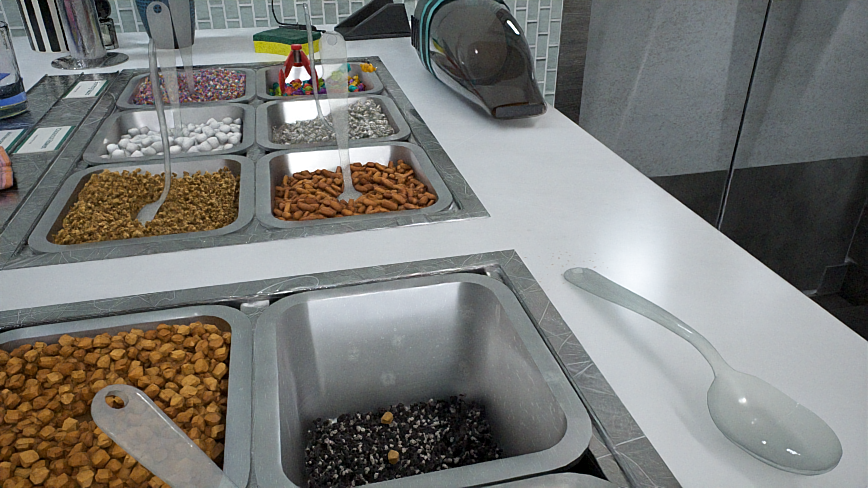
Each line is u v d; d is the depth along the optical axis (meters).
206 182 0.600
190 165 0.627
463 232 0.497
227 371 0.373
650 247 0.476
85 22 0.929
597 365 0.359
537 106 0.697
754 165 1.725
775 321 0.396
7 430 0.336
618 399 0.333
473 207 0.532
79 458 0.309
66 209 0.542
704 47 1.529
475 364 0.456
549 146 0.661
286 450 0.329
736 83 1.595
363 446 0.425
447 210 0.540
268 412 0.328
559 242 0.483
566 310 0.406
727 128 1.650
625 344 0.376
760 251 1.872
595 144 0.666
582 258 0.462
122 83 0.862
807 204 1.830
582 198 0.551
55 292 0.424
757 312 0.404
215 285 0.428
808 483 0.289
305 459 0.420
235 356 0.367
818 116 1.699
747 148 1.694
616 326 0.391
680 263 0.456
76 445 0.317
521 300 0.415
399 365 0.451
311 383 0.438
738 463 0.299
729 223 1.796
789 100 1.655
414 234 0.494
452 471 0.295
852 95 1.693
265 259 0.461
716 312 0.404
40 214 0.523
